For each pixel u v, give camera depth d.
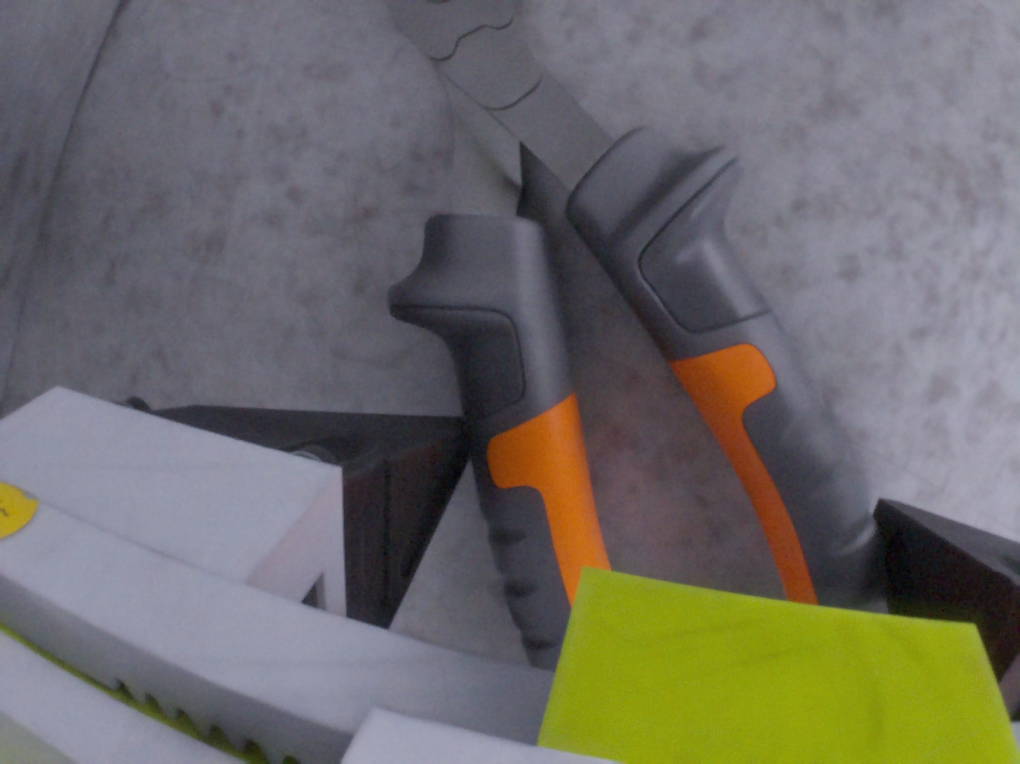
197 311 0.144
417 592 0.149
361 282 0.136
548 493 0.113
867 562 0.104
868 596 0.104
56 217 0.147
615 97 0.119
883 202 0.114
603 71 0.119
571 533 0.114
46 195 0.144
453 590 0.148
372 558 0.087
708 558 0.135
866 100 0.110
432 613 0.150
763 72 0.113
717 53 0.114
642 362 0.129
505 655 0.149
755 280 0.122
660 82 0.117
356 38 0.125
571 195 0.108
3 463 0.060
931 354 0.118
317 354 0.141
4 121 0.117
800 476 0.103
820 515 0.103
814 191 0.116
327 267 0.137
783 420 0.103
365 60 0.126
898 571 0.105
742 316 0.104
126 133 0.139
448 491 0.121
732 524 0.133
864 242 0.116
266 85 0.130
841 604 0.104
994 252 0.111
